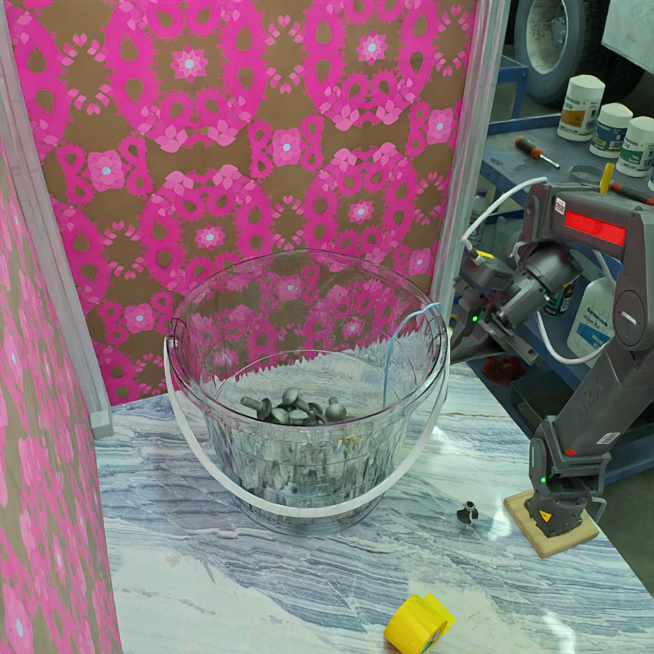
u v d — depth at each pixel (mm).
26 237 670
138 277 815
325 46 716
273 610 700
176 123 709
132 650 660
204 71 685
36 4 582
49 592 399
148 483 830
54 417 591
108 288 810
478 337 757
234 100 717
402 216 911
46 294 731
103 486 825
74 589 487
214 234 816
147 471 845
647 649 660
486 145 1896
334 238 890
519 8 4634
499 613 701
